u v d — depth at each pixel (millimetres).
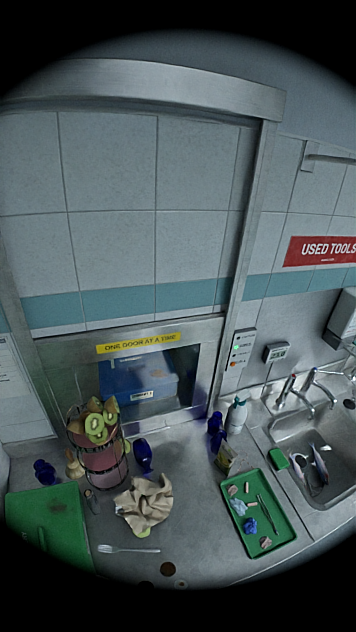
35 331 641
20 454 865
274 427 1164
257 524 753
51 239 535
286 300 915
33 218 499
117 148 483
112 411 697
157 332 750
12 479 799
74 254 571
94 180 502
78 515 655
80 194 507
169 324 754
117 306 686
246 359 990
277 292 875
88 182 500
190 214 614
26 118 397
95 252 586
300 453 1229
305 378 1287
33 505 654
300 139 594
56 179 475
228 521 763
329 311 1056
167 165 534
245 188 624
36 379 680
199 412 1083
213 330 829
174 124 491
